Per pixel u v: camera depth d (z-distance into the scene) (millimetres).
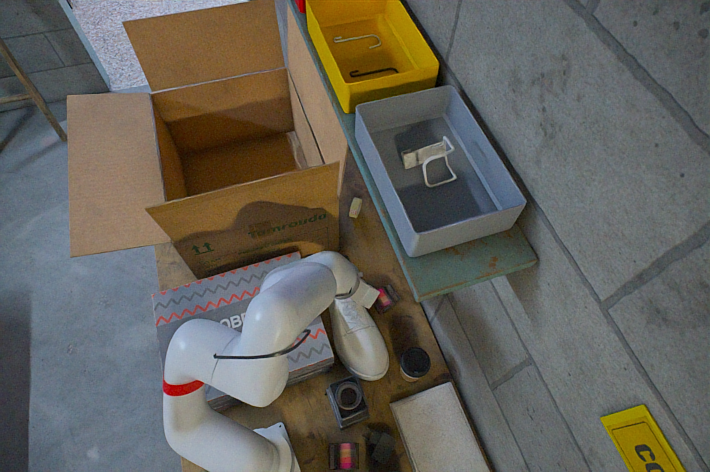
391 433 972
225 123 1281
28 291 2001
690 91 326
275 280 704
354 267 846
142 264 2091
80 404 1771
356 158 652
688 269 367
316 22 700
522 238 582
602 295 476
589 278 489
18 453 1675
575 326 537
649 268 406
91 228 882
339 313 1007
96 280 2041
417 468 921
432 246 547
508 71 529
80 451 1687
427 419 969
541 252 564
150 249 2133
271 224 969
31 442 1696
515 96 529
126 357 1871
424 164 575
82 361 1856
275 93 1251
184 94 1156
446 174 626
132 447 1701
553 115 474
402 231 551
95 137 1004
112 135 1018
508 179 562
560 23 430
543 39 458
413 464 929
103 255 2107
